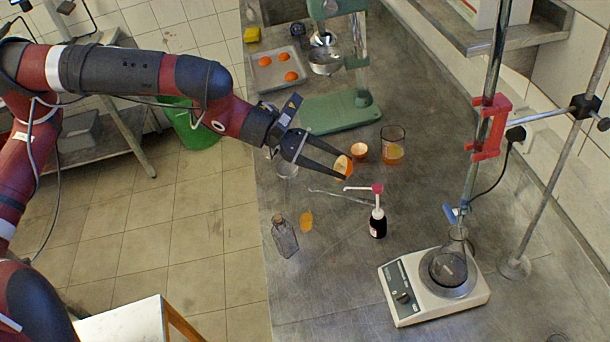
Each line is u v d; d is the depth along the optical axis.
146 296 1.947
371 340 0.765
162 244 2.178
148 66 0.645
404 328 0.771
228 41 2.586
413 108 1.264
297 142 0.821
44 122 0.746
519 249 0.767
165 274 2.028
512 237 0.872
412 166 1.084
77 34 2.338
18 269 0.550
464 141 1.119
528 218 0.899
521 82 0.837
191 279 1.982
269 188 1.114
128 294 1.971
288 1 2.299
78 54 0.627
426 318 0.758
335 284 0.869
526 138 0.801
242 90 2.882
